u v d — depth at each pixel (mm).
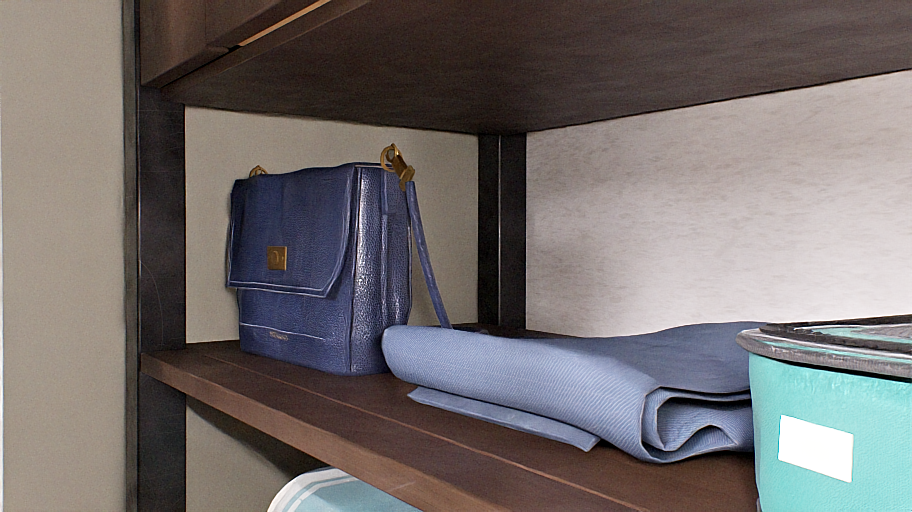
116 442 846
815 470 239
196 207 889
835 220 717
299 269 662
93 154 828
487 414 445
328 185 633
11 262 788
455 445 415
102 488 839
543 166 1028
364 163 617
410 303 648
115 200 841
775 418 251
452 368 452
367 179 619
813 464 240
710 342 536
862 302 698
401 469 381
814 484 241
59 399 815
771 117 766
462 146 1094
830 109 720
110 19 836
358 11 460
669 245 866
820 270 728
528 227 1052
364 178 619
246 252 739
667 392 363
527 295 1056
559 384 390
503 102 761
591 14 465
